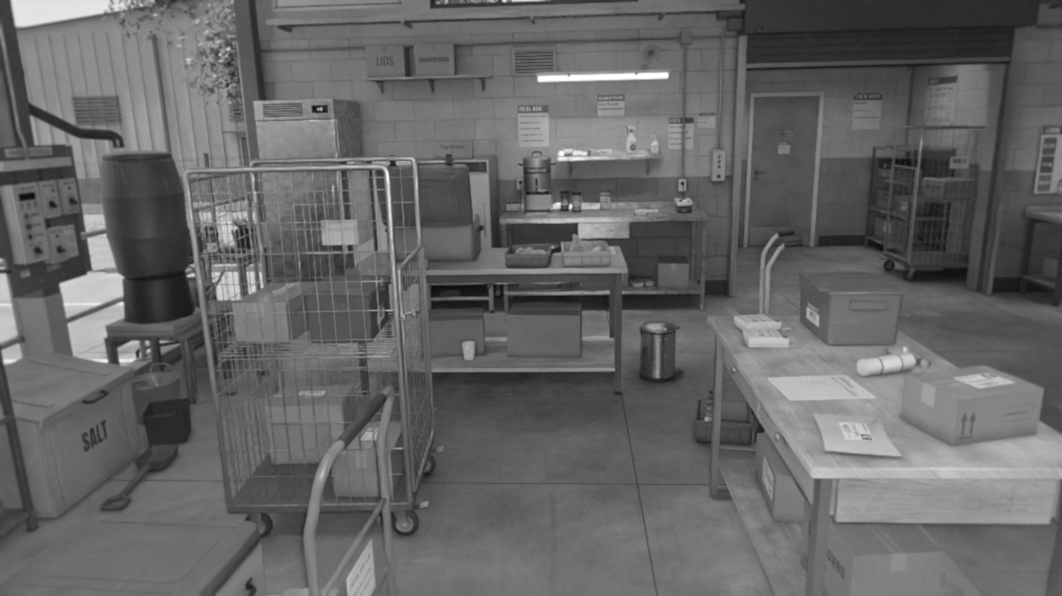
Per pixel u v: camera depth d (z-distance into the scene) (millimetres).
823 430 2050
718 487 3560
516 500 3483
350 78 7153
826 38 6741
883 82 9498
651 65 6963
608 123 7113
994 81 6939
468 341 5027
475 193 6596
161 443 4165
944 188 7620
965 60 6710
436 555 3053
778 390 2400
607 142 7156
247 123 7117
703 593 2768
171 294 4792
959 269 8355
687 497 3473
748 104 9661
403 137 7259
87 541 2244
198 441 4225
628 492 3533
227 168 2774
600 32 6919
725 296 7358
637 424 4319
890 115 9590
